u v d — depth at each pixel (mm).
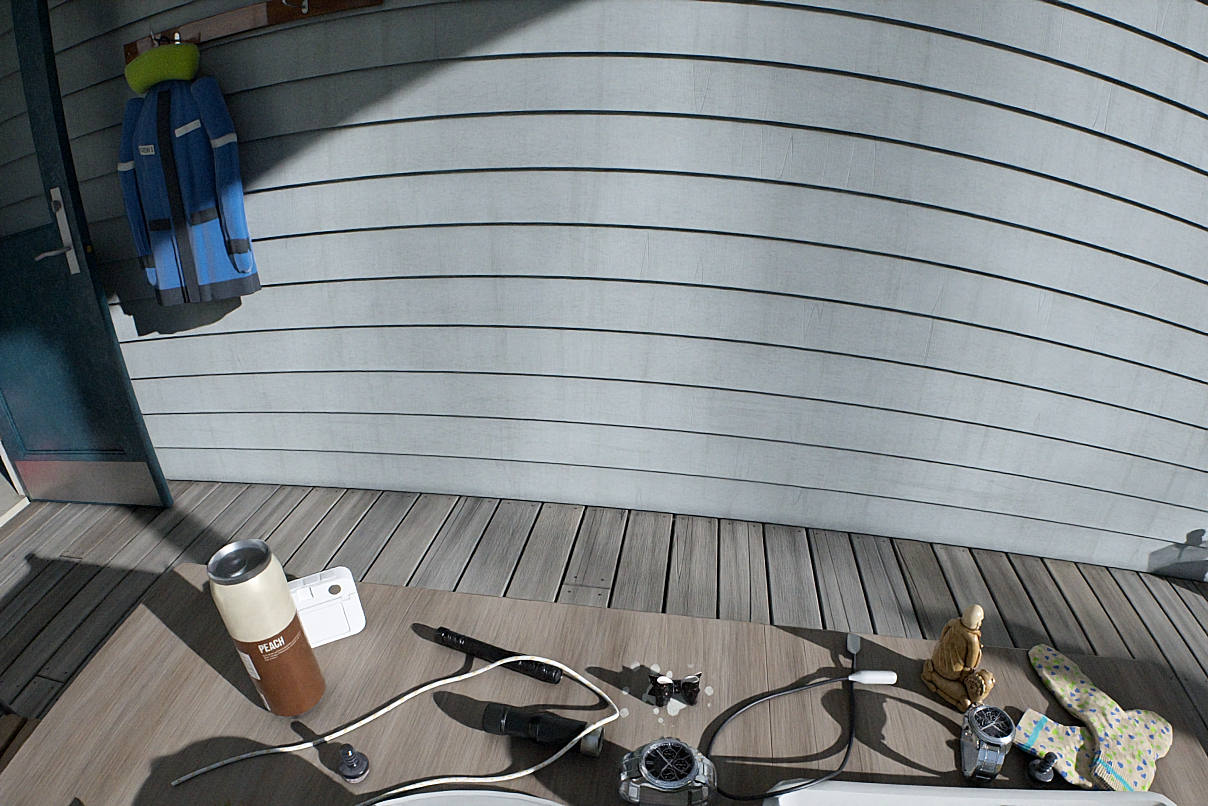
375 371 1895
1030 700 551
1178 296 1407
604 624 613
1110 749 486
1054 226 1372
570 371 1834
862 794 440
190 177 1367
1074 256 1416
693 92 1312
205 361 1891
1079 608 1819
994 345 1621
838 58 1211
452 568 1838
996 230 1420
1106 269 1415
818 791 442
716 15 1186
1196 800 454
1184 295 1401
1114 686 566
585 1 1189
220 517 2018
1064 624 1756
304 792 448
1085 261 1416
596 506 2216
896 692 557
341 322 1781
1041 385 1661
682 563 1901
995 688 563
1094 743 495
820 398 1799
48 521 1993
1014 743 499
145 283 1707
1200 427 1642
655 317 1707
